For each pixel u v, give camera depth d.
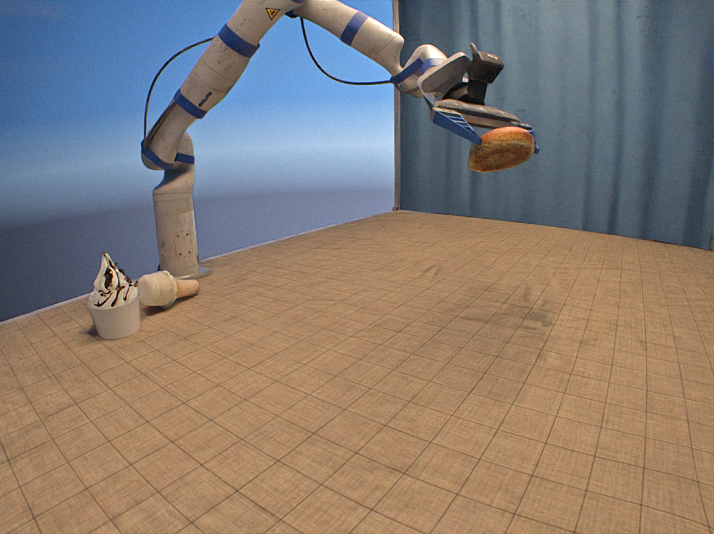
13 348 0.556
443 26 1.503
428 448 0.381
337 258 1.063
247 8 0.643
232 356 0.566
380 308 0.733
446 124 0.543
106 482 0.316
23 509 0.269
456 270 0.945
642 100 1.155
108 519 0.274
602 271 0.920
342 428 0.415
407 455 0.373
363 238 1.287
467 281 0.867
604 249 1.134
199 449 0.376
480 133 1.545
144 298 0.694
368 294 0.803
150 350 0.578
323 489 0.332
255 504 0.312
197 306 0.752
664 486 0.288
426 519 0.296
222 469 0.351
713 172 1.086
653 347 0.540
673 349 0.527
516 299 0.759
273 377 0.514
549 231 1.384
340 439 0.398
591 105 1.270
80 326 0.654
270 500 0.318
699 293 0.749
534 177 1.469
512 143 0.502
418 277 0.900
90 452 0.352
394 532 0.285
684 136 1.109
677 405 0.397
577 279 0.865
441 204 1.744
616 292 0.777
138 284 0.701
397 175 1.776
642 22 1.074
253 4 0.638
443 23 1.499
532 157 1.457
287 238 1.311
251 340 0.616
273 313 0.718
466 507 0.305
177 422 0.416
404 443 0.390
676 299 0.722
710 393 0.408
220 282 0.890
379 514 0.304
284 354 0.573
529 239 1.258
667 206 1.213
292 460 0.368
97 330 0.611
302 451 0.381
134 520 0.279
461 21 1.449
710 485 0.281
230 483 0.335
